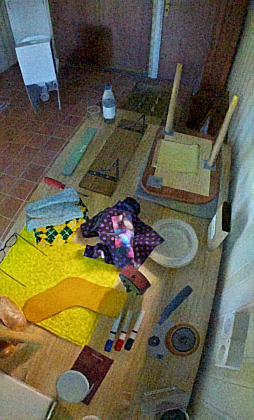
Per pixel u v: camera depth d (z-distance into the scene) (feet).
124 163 3.379
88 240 2.768
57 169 3.386
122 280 2.379
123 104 4.918
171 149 3.326
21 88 9.620
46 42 6.205
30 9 8.483
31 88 8.038
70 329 2.187
